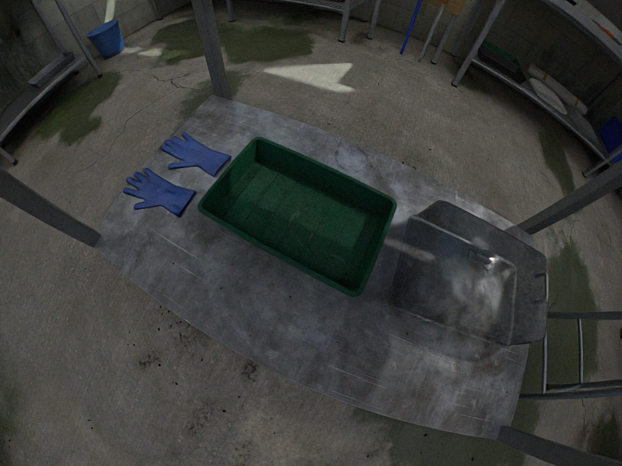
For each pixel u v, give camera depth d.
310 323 0.423
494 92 1.343
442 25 1.378
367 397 0.368
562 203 0.427
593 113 1.086
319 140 0.612
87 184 0.783
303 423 0.522
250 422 0.513
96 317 0.580
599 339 0.604
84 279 0.625
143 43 1.360
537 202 0.911
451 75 1.337
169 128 0.926
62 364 0.489
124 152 0.861
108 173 0.811
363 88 1.120
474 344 0.412
